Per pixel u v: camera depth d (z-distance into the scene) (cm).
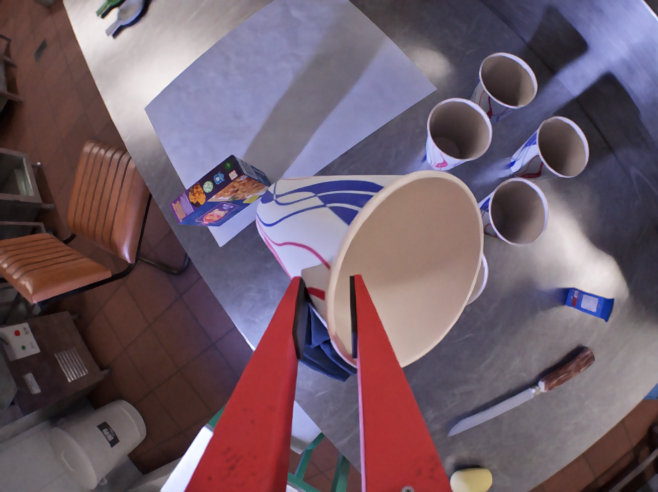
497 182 48.0
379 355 9.1
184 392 148.4
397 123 50.5
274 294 54.6
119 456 126.4
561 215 46.1
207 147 56.2
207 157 56.2
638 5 20.6
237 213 55.2
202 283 144.2
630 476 92.1
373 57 50.8
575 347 45.9
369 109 51.2
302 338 11.6
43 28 172.8
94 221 100.0
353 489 134.7
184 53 57.1
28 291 61.8
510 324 48.1
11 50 184.1
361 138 51.6
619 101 35.0
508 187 39.3
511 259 47.9
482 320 48.9
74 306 161.8
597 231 44.9
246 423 7.2
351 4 51.1
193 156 56.8
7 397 82.8
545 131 38.7
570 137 36.0
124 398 156.8
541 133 39.5
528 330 47.5
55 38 168.0
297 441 105.1
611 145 43.0
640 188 41.3
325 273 10.8
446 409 50.1
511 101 41.8
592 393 45.0
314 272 11.7
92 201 100.3
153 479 127.1
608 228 44.4
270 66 53.9
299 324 11.0
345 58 51.6
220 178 42.0
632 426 108.3
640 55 25.7
